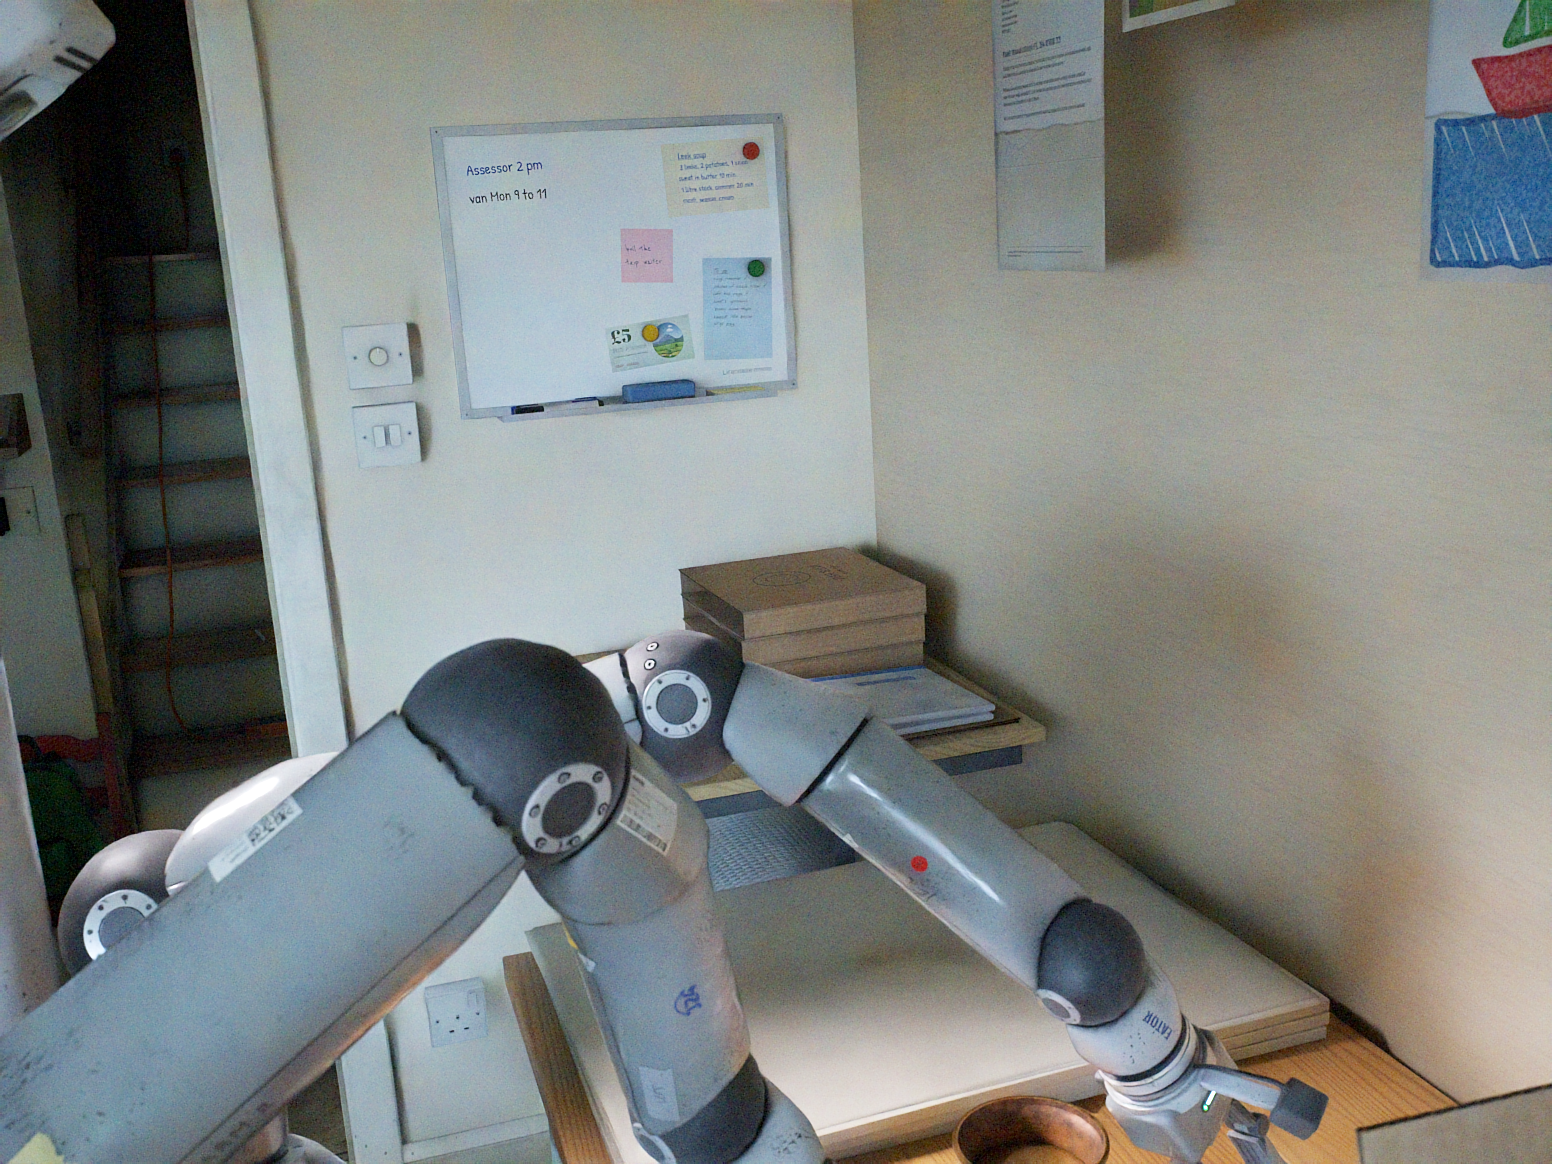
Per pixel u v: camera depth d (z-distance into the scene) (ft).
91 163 12.645
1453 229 3.057
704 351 7.304
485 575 7.236
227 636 12.484
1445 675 3.951
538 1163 7.898
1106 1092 3.216
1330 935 4.565
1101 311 5.378
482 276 6.918
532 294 7.003
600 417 7.251
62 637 10.410
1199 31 4.614
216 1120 1.747
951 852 2.891
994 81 4.866
